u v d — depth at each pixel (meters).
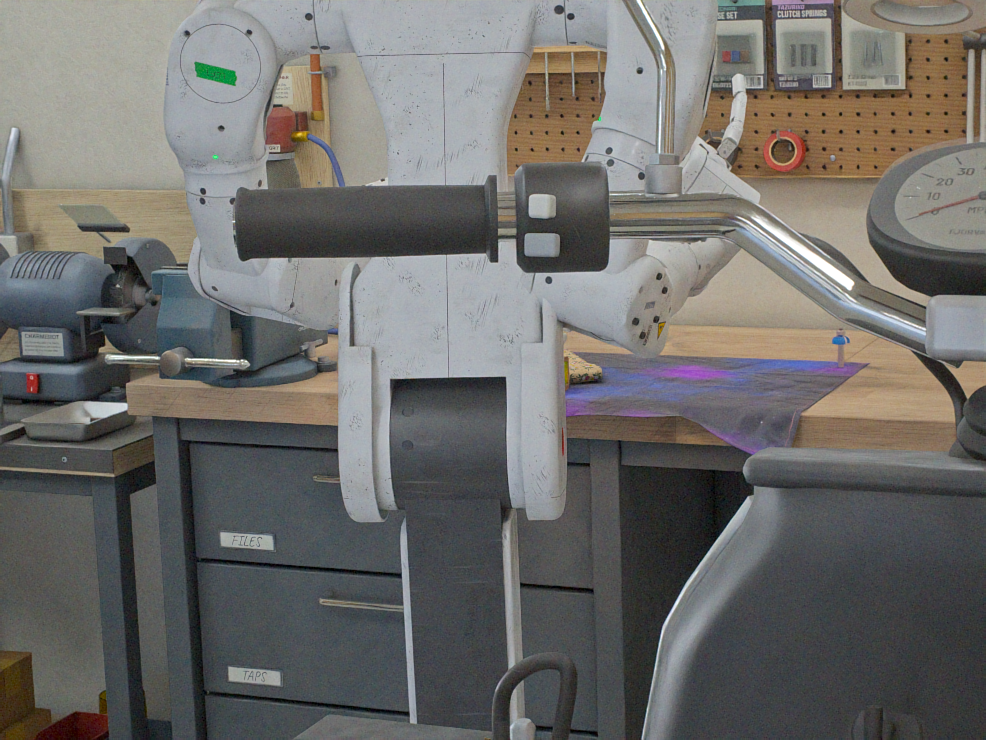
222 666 3.238
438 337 2.274
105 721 3.743
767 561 1.059
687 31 2.201
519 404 2.270
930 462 1.049
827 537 1.044
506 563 2.312
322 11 2.267
